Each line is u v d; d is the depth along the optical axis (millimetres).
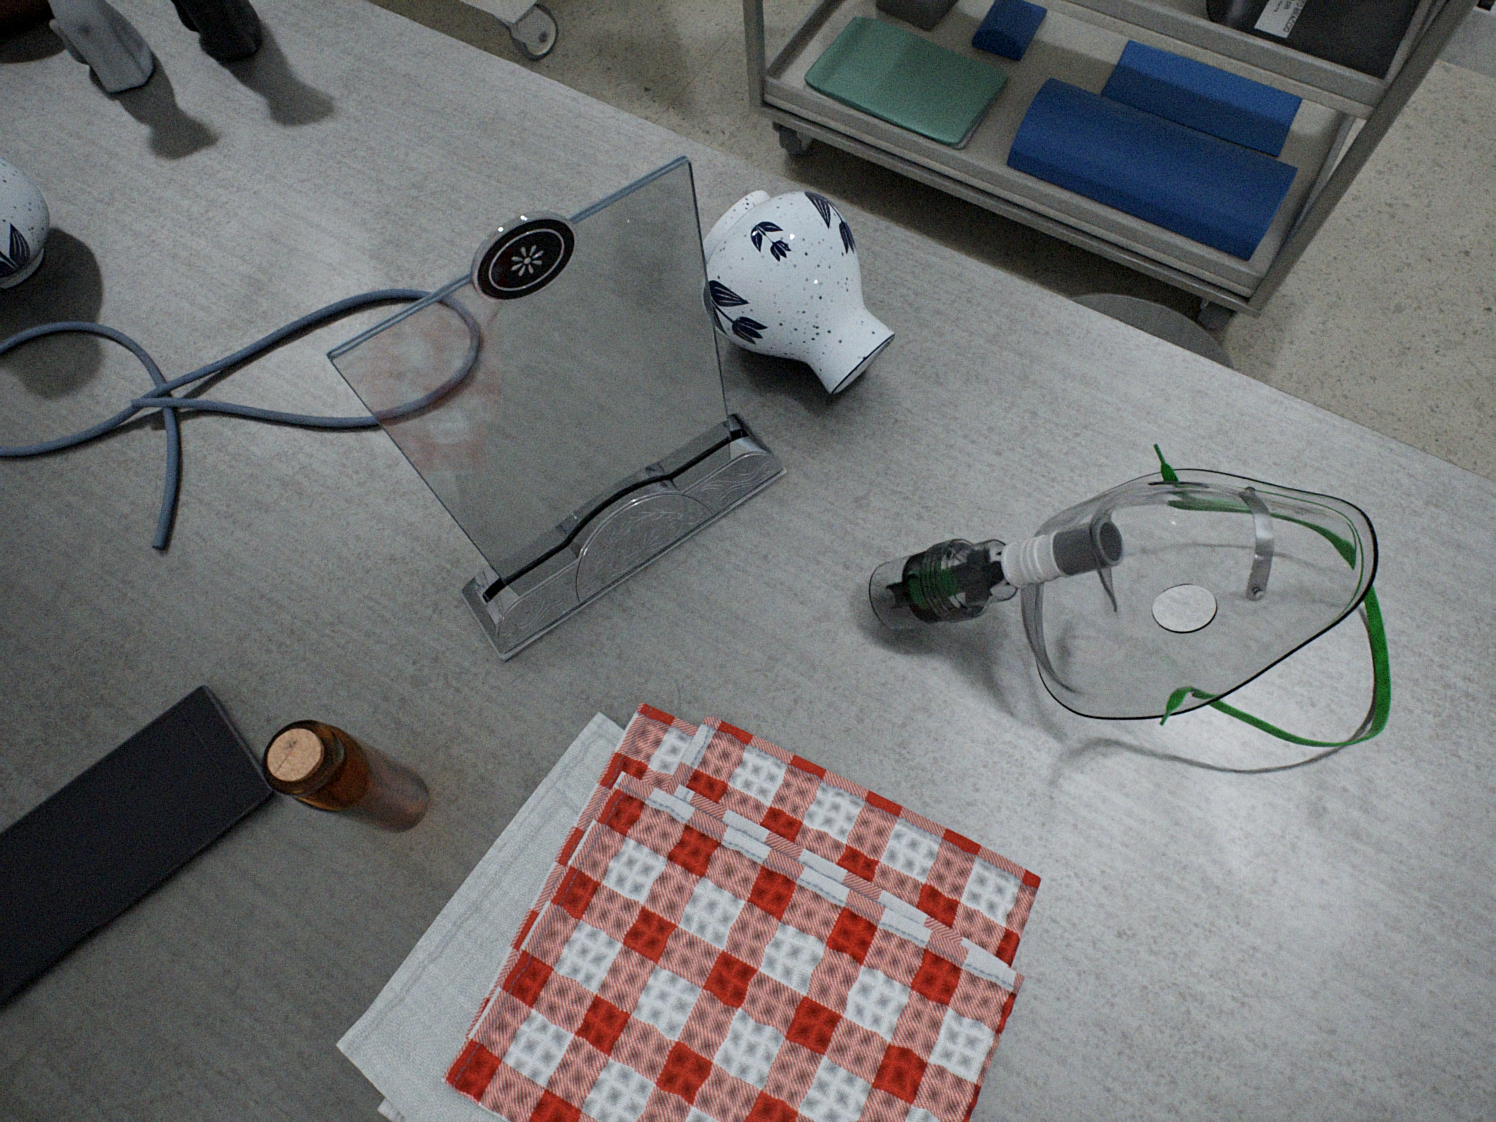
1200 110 1561
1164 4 1198
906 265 537
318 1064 381
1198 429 487
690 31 1935
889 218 1713
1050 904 396
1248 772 416
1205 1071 369
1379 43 1151
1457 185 1701
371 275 547
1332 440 482
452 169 580
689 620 454
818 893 388
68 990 395
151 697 447
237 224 567
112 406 516
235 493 491
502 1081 361
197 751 429
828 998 369
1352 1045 371
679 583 462
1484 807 406
